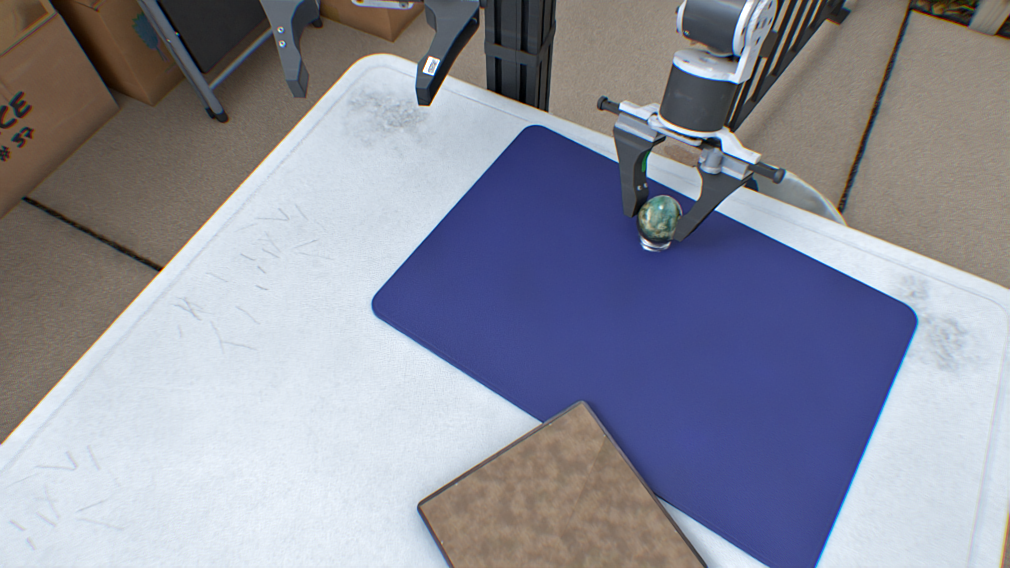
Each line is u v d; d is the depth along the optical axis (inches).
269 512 21.92
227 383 24.22
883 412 23.51
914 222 63.42
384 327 25.33
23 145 63.44
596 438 22.45
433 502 21.52
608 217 27.69
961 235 62.63
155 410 23.72
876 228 63.09
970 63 74.32
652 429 23.13
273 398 23.92
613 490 21.60
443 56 20.37
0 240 63.03
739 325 25.13
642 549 20.71
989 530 21.48
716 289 25.93
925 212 64.00
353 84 31.97
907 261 26.67
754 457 22.61
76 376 24.39
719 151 23.01
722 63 22.61
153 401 23.89
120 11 63.82
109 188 66.10
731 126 64.35
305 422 23.47
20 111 61.89
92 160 67.95
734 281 26.10
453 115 30.83
